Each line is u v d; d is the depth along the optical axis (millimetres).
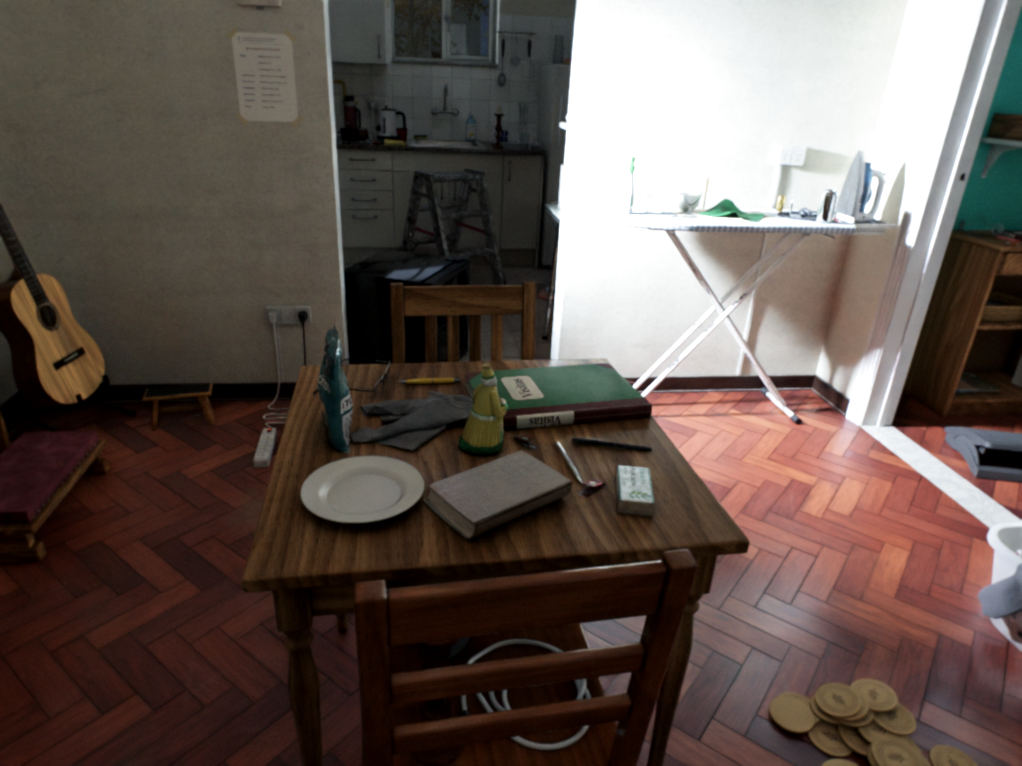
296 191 2679
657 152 2801
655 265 3004
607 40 2600
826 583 2044
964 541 2266
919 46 2634
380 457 1142
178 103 2498
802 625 1879
